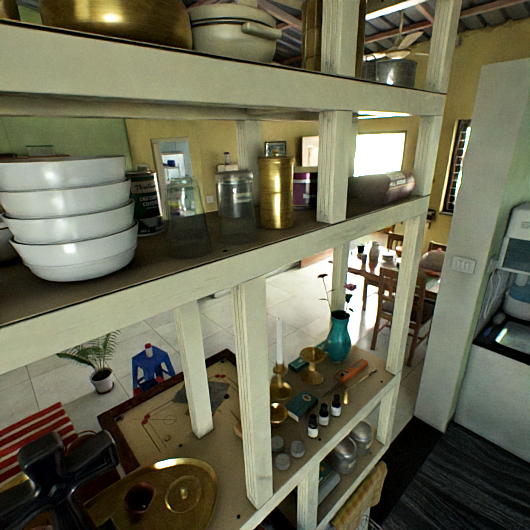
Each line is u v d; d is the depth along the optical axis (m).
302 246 0.595
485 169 1.680
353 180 0.881
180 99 0.373
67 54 0.293
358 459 1.219
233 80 0.412
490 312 2.247
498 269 2.022
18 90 0.277
